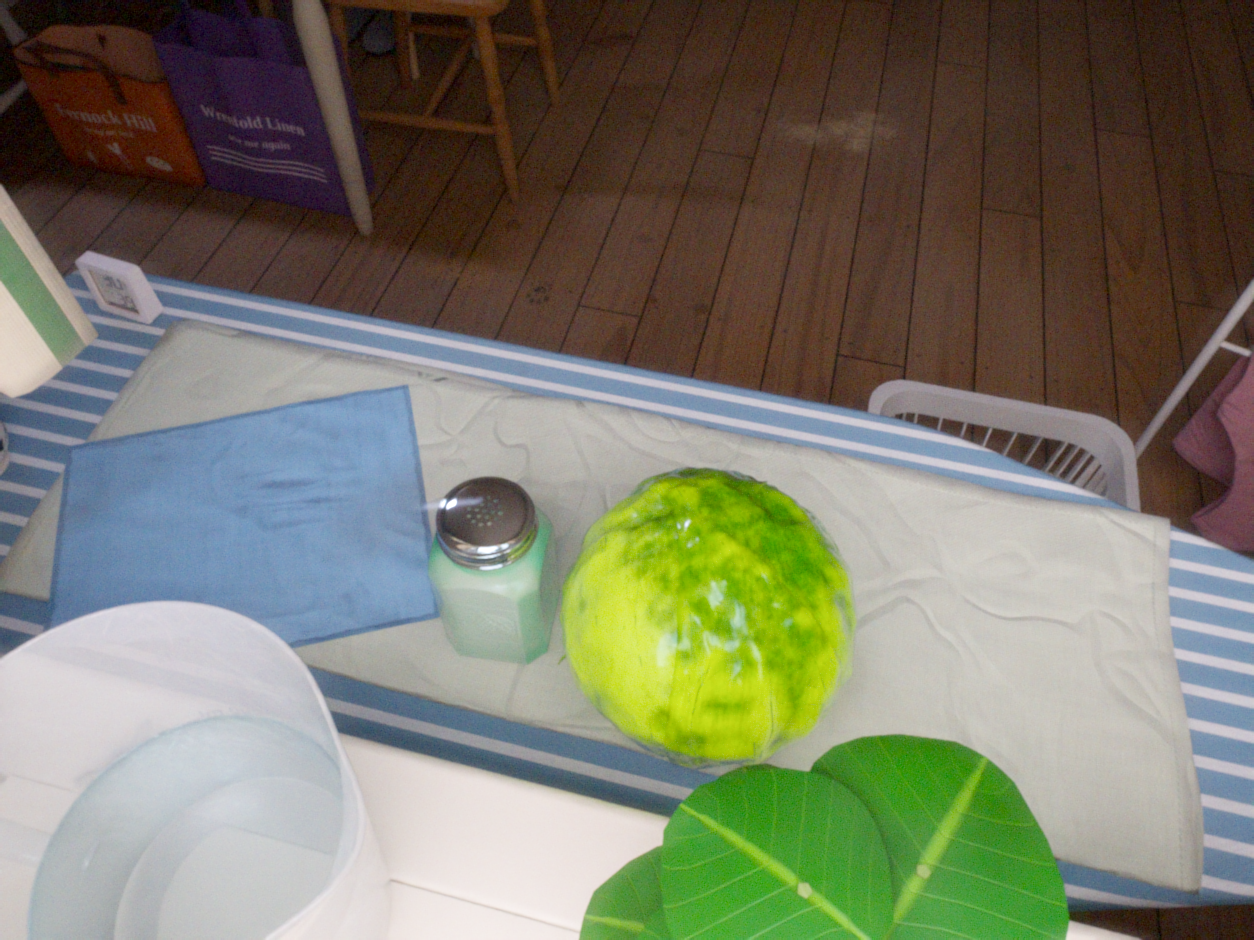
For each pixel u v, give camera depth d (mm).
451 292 1987
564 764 519
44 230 2090
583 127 2349
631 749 524
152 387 675
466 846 405
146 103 2019
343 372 686
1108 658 558
